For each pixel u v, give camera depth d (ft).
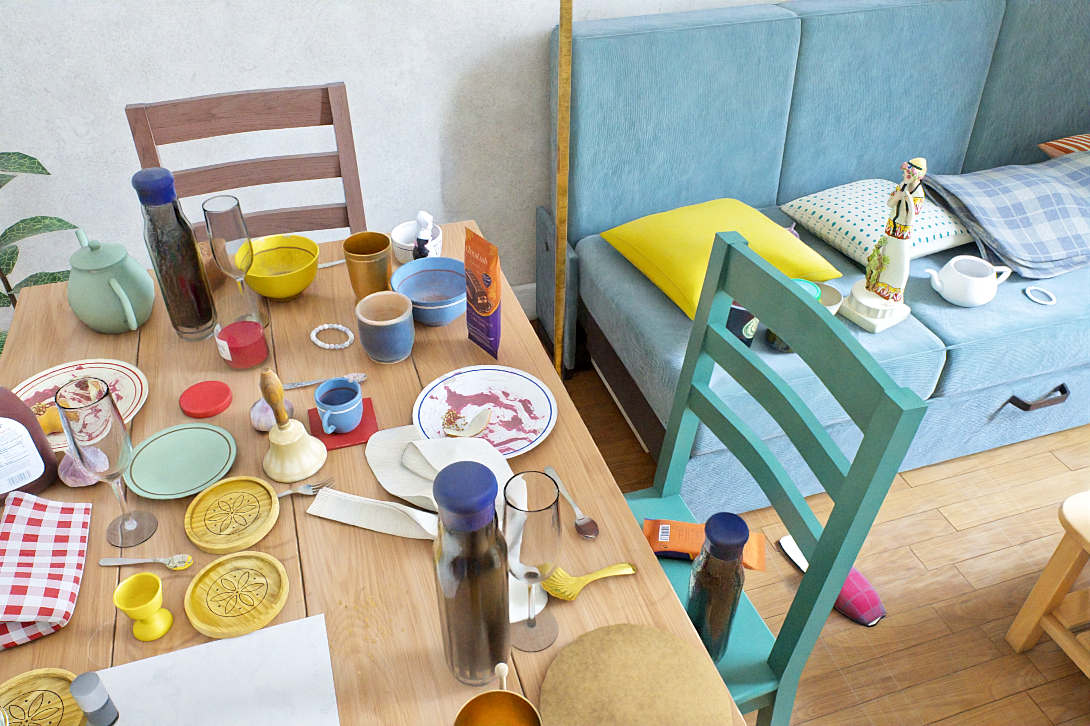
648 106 6.940
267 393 3.349
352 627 3.011
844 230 6.832
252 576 3.153
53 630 2.973
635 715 2.717
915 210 5.661
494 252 3.864
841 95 7.453
